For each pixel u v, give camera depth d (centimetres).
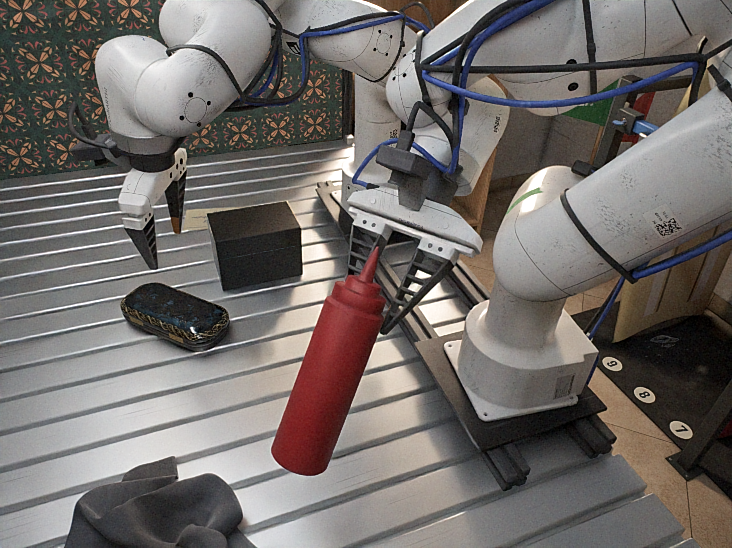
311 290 85.4
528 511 57.1
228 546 52.8
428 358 69.5
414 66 43.9
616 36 39.6
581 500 58.4
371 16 60.7
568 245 39.9
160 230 97.4
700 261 188.4
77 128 110.1
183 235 96.4
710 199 34.1
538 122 274.7
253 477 59.1
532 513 56.9
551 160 284.3
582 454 63.0
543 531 56.3
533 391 60.9
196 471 59.3
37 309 79.3
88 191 108.2
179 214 70.6
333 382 45.1
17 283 83.9
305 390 45.7
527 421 62.1
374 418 66.0
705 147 32.8
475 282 83.8
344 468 60.3
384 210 50.1
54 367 70.5
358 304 44.5
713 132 32.4
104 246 93.7
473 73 42.2
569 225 39.3
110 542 52.1
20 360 71.2
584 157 262.3
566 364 59.3
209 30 51.5
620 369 187.0
